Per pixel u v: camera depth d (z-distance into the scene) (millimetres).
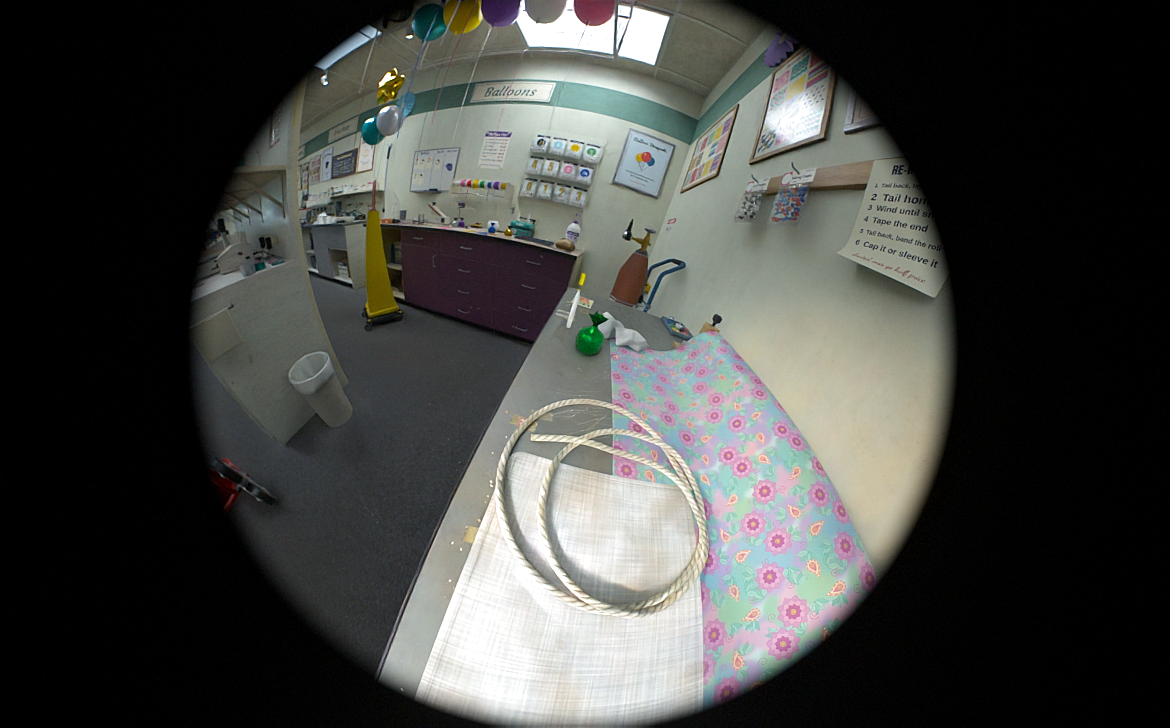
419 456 773
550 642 65
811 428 225
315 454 475
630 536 166
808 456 161
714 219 756
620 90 924
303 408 530
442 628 53
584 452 256
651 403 377
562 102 1053
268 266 265
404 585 305
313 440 512
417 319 1669
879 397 104
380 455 677
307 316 517
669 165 1276
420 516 558
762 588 82
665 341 670
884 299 104
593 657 55
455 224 1441
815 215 239
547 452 242
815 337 261
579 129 1208
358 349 1113
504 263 1419
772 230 402
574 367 409
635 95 934
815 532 85
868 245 116
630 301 1135
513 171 1480
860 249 135
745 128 440
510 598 94
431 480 708
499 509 158
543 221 1740
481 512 158
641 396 388
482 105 1058
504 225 1790
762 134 346
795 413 274
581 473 225
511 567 119
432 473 736
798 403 274
